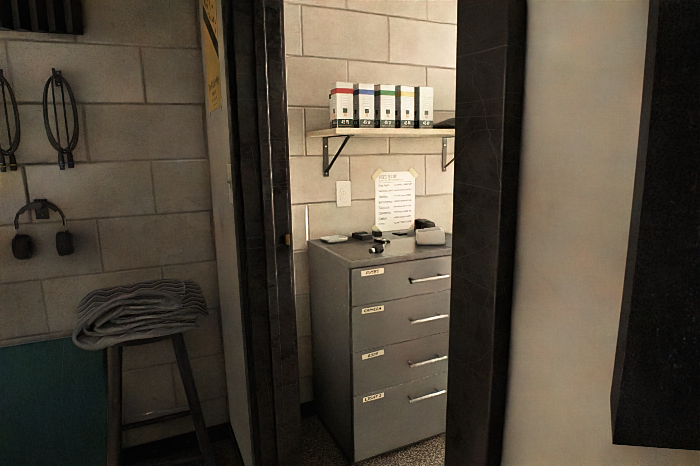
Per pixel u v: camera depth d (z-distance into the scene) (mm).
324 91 1852
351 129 1578
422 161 2117
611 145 232
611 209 236
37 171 1467
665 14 156
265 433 1291
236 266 1352
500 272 300
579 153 250
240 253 1188
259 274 1202
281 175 1182
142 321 1218
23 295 1508
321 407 1973
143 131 1587
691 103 160
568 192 260
